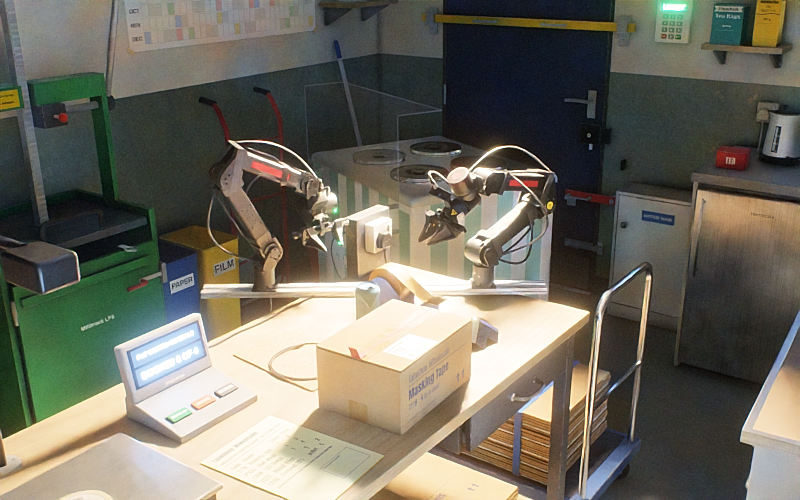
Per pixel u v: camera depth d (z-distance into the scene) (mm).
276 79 4417
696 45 3966
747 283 3530
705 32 3926
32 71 3336
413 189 3364
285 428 1794
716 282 3608
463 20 4625
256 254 2481
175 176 4008
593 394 2548
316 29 4584
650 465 3145
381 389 1760
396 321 1941
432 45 4824
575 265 4677
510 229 2456
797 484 1963
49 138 3450
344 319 2315
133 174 3814
